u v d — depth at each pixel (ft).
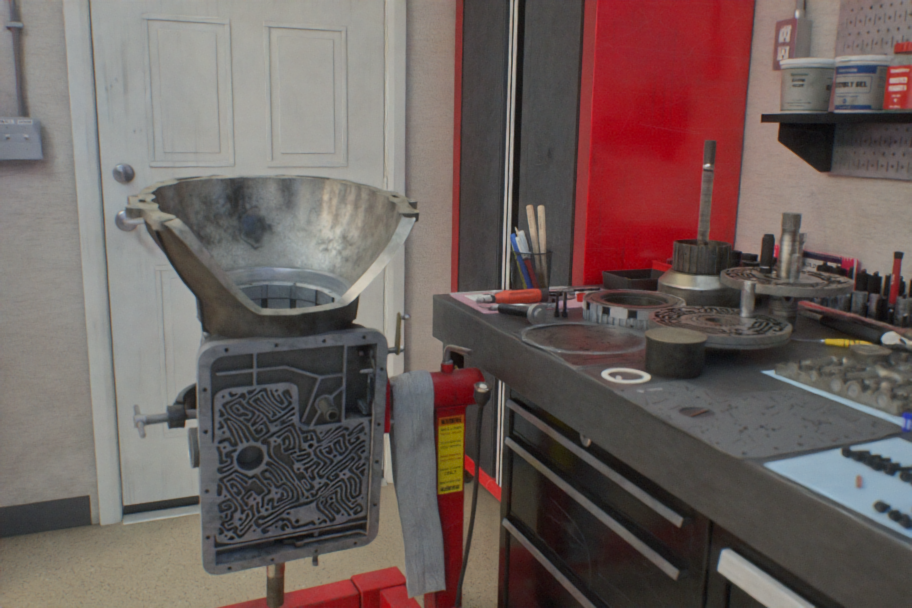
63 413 8.476
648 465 3.898
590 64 6.627
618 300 5.895
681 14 6.788
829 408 3.907
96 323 8.376
